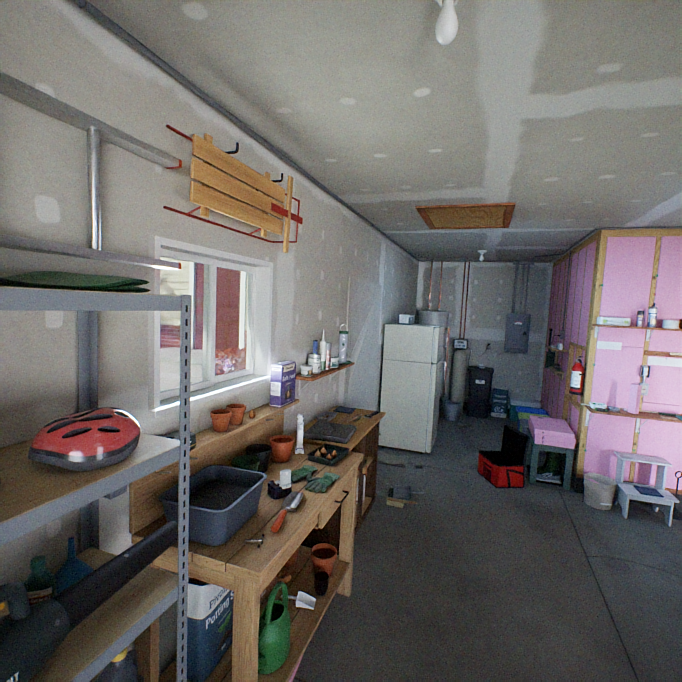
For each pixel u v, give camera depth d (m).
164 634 1.722
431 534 3.188
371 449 3.463
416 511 3.538
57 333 1.194
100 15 1.185
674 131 1.798
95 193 1.206
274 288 2.394
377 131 1.943
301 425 2.306
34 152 1.098
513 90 1.528
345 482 2.166
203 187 1.567
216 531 1.425
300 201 2.631
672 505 3.471
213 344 2.000
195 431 1.814
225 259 1.993
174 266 1.504
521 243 4.865
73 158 1.200
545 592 2.585
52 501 0.804
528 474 4.409
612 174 2.375
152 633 1.516
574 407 4.375
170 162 1.454
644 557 3.015
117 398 1.409
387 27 1.217
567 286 5.176
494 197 2.966
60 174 1.168
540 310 6.680
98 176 1.210
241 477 1.749
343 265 3.501
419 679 1.937
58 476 0.909
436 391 5.006
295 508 1.737
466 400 7.178
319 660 2.014
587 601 2.521
